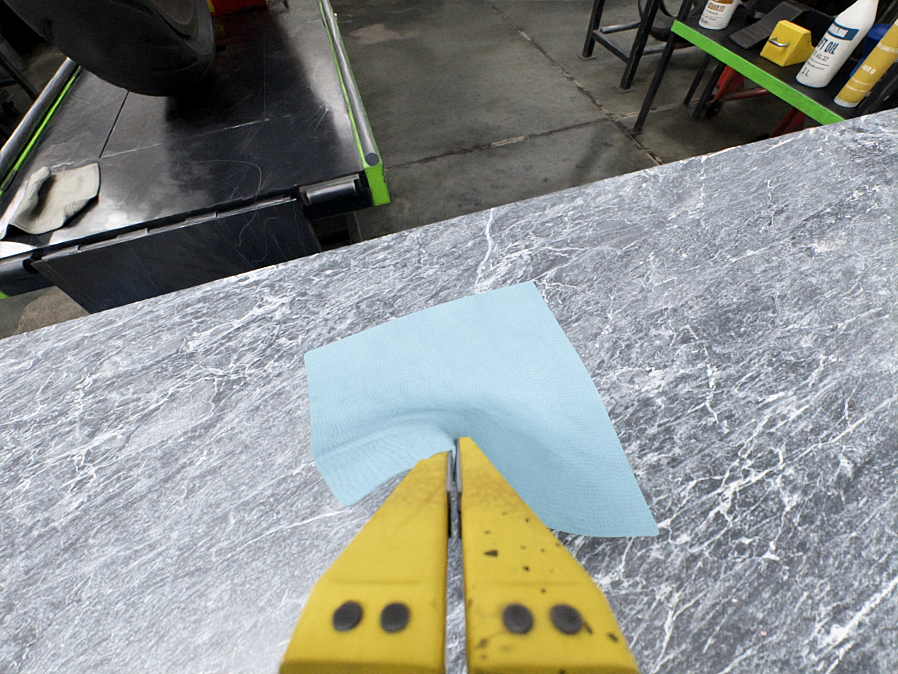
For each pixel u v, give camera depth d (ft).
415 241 0.915
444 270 0.858
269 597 0.540
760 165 0.988
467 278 0.841
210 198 1.727
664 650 0.479
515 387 0.688
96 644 0.520
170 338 0.806
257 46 2.689
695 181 0.969
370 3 8.626
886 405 0.627
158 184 1.820
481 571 0.194
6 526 0.615
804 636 0.475
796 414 0.630
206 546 0.582
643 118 4.921
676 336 0.727
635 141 5.015
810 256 0.811
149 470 0.653
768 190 0.934
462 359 0.727
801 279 0.780
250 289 0.867
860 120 1.074
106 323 0.842
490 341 0.744
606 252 0.856
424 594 0.179
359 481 0.325
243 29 2.900
